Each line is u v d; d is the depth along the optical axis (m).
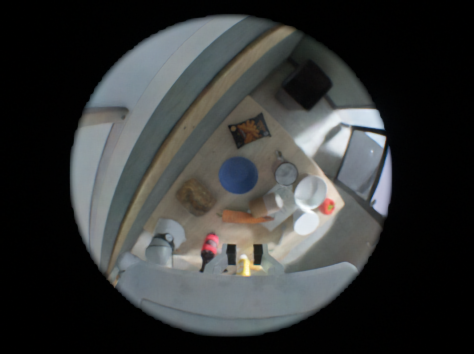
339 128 1.179
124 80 0.119
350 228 1.517
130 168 0.313
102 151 0.161
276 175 0.624
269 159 0.607
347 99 0.809
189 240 0.784
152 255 0.537
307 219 0.582
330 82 0.741
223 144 0.604
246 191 0.597
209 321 0.064
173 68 0.181
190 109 0.362
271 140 0.582
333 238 1.580
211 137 0.599
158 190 0.888
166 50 0.134
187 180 0.626
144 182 0.444
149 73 0.148
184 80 0.239
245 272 0.652
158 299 0.074
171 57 0.154
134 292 0.074
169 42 0.124
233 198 0.676
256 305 0.074
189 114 0.367
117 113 0.137
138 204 0.548
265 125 0.544
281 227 0.699
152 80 0.165
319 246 1.631
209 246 0.645
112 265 0.823
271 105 1.194
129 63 0.103
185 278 0.096
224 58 0.281
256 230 0.722
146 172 0.430
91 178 0.166
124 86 0.127
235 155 0.614
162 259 0.542
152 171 0.434
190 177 0.662
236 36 0.220
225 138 0.596
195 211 0.619
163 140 0.389
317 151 1.277
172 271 0.102
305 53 0.747
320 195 0.587
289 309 0.066
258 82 0.983
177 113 0.335
